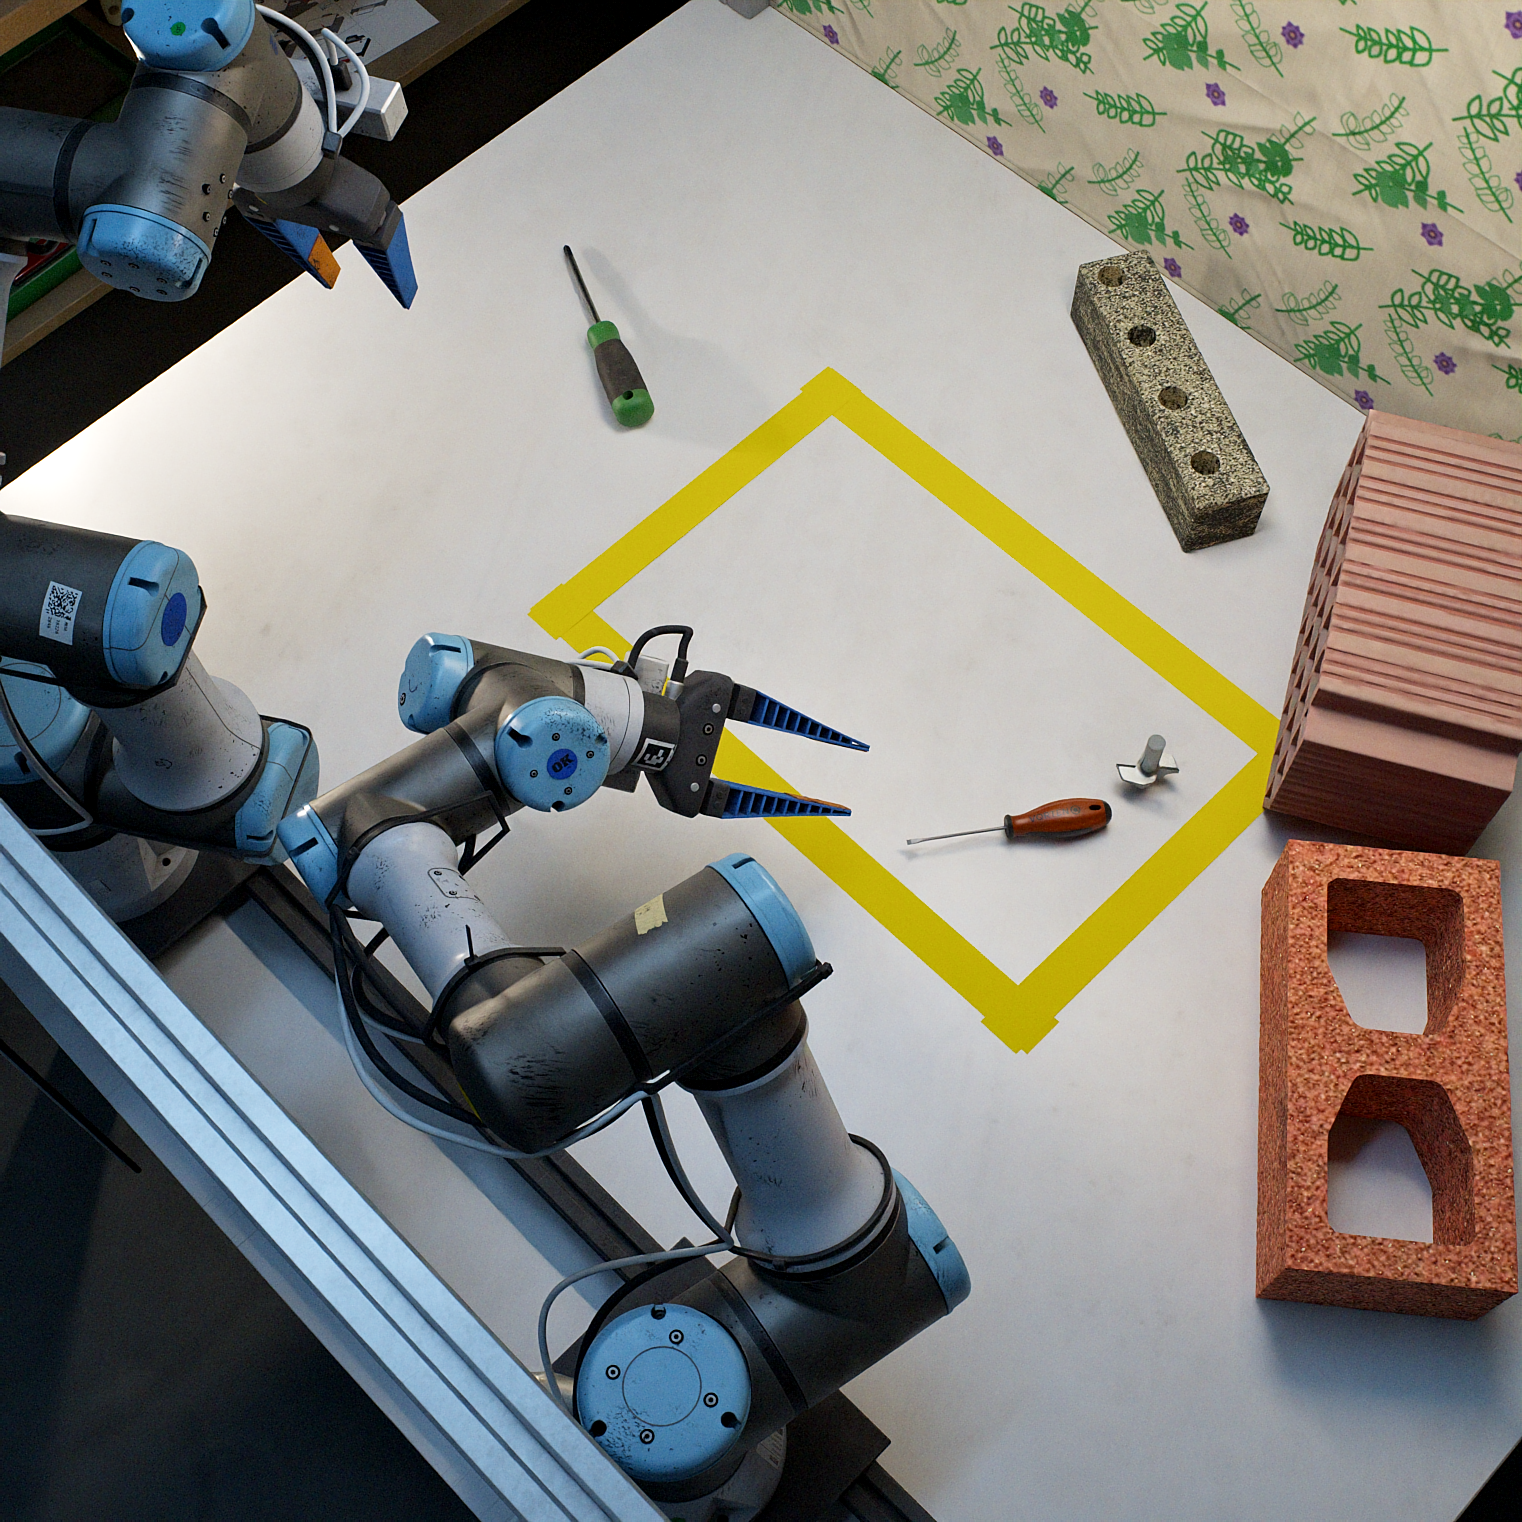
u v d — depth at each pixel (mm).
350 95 1130
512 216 1723
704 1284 1085
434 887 1034
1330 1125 1243
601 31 2845
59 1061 2137
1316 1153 1234
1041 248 1695
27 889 658
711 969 948
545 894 1424
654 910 966
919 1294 1072
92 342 2598
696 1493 1097
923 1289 1073
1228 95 1481
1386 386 1567
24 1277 2028
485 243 1710
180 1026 628
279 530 1575
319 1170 605
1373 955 1390
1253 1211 1308
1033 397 1622
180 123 976
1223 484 1500
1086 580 1539
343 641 1526
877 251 1697
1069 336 1650
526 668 1167
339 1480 1930
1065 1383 1259
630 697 1232
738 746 1477
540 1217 1316
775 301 1673
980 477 1586
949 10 1654
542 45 2834
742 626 1525
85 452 1615
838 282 1682
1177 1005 1376
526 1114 924
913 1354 1270
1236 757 1465
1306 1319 1274
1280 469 1584
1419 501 1362
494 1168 1332
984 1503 1226
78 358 2586
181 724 1124
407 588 1547
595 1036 932
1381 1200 1310
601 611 1534
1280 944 1327
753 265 1692
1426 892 1326
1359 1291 1235
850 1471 1202
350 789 1096
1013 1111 1343
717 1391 1029
